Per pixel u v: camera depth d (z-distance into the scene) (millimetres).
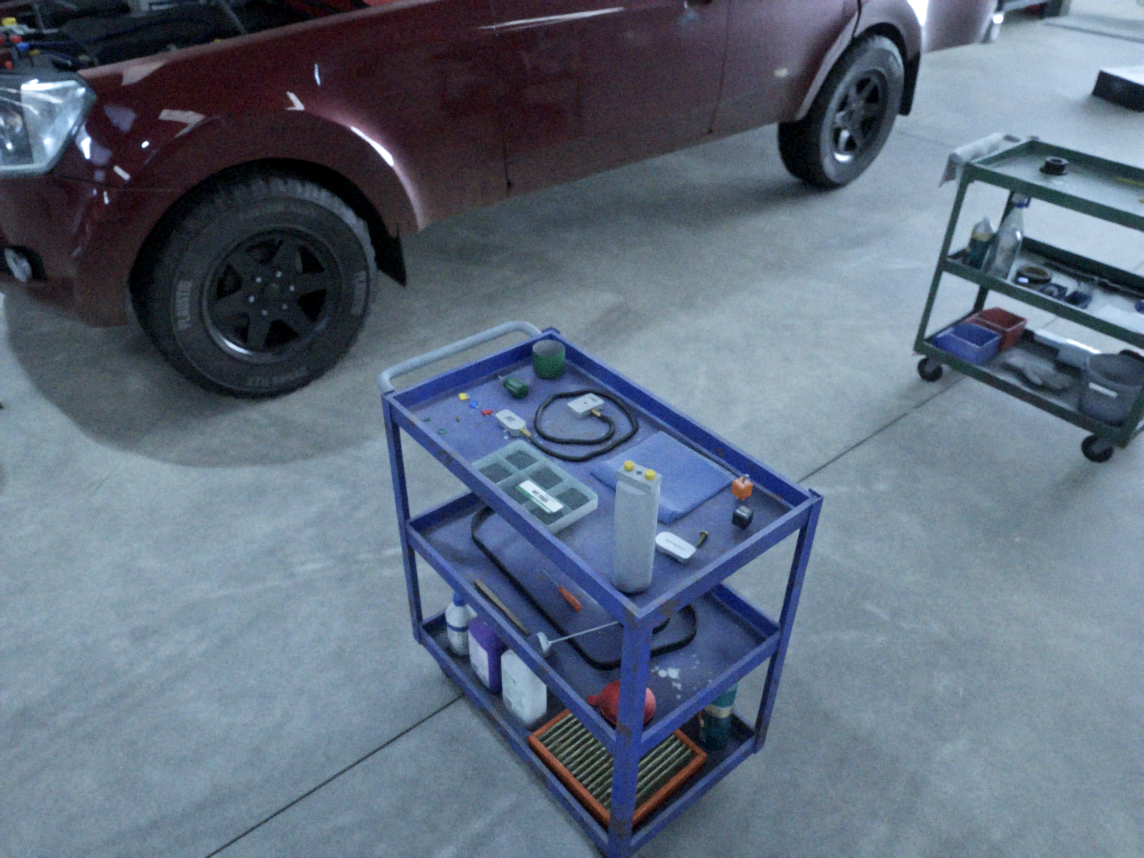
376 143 2870
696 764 1775
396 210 3040
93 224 2429
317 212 2831
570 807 1719
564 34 3147
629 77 3421
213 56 2487
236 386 2934
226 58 2505
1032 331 3239
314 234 2869
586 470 1570
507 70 3076
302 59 2632
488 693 1959
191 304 2707
